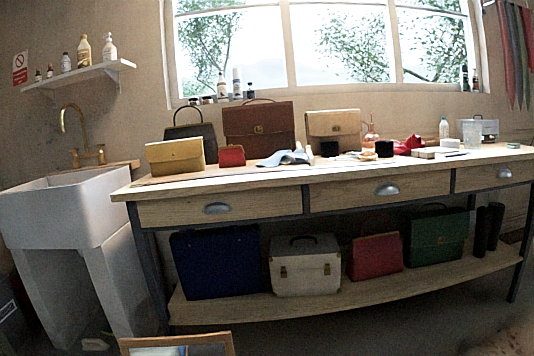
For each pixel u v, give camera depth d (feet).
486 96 4.645
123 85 4.287
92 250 3.103
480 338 3.131
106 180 3.417
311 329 4.160
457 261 3.807
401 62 4.653
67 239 2.930
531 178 3.068
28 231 2.877
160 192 2.717
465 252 4.008
